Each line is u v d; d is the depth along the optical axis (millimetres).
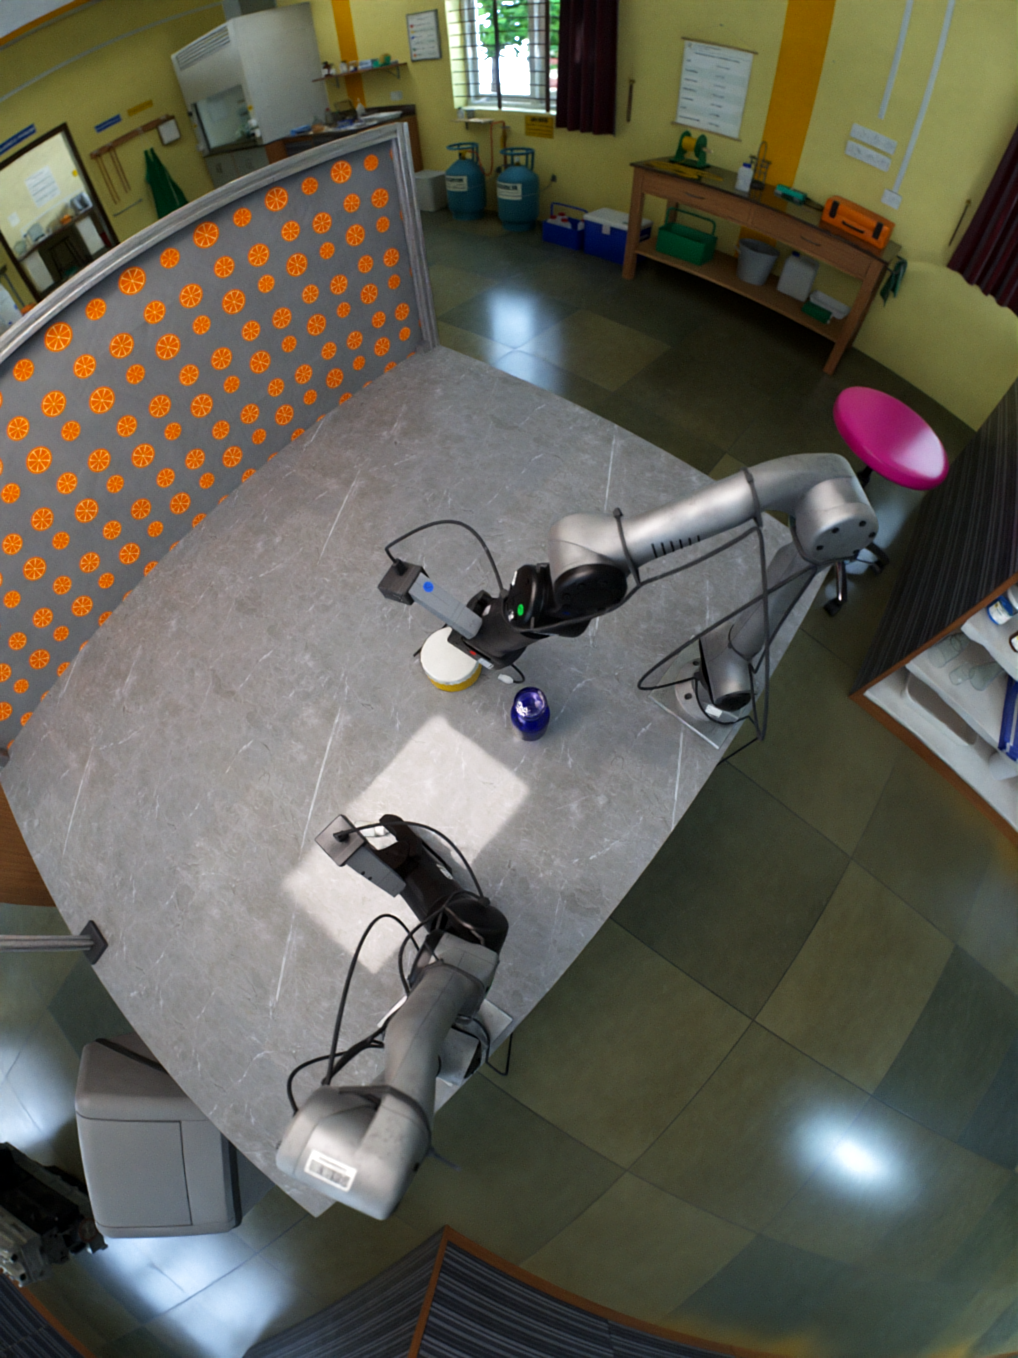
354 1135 208
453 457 1004
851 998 1221
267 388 900
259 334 795
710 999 1262
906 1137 989
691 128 1816
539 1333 639
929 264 1647
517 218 2844
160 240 490
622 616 858
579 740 781
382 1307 683
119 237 3094
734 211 1842
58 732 800
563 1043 1235
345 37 1899
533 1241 971
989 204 1077
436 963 398
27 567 664
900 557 1808
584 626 498
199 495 931
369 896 700
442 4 1478
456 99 2324
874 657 1542
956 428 2180
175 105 2277
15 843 955
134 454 743
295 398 976
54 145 2441
